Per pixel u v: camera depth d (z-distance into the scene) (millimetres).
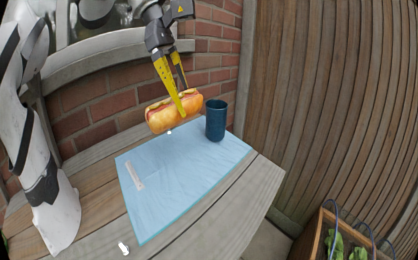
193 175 353
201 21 619
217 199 305
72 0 605
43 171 91
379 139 308
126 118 495
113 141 423
